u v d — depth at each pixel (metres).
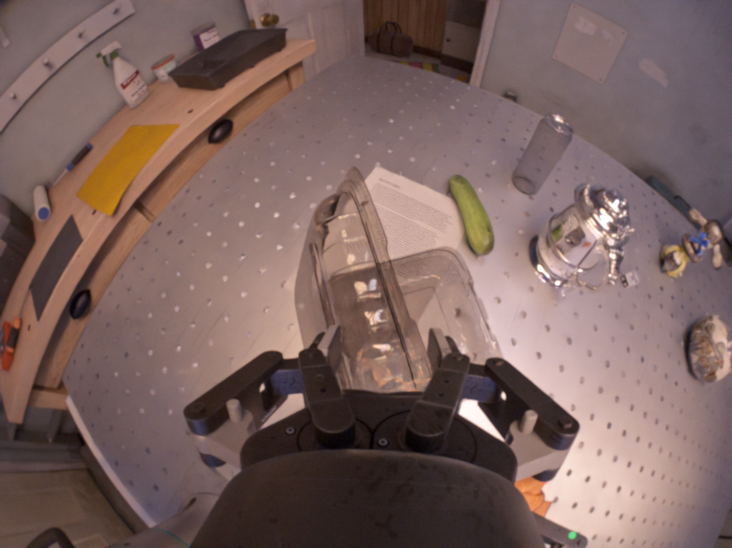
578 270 0.343
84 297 0.466
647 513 0.200
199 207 0.507
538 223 0.466
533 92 1.141
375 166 0.527
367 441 0.071
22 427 0.473
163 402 0.348
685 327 0.351
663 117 0.699
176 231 0.485
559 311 0.394
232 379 0.097
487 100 0.638
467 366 0.112
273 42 0.630
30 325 0.318
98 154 0.543
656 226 0.463
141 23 0.509
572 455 0.294
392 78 0.684
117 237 0.528
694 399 0.278
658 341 0.350
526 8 0.765
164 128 0.533
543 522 0.108
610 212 0.260
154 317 0.410
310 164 0.537
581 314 0.389
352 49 1.408
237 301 0.420
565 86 0.990
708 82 0.362
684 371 0.311
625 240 0.273
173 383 0.363
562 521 0.245
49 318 0.348
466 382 0.114
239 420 0.082
